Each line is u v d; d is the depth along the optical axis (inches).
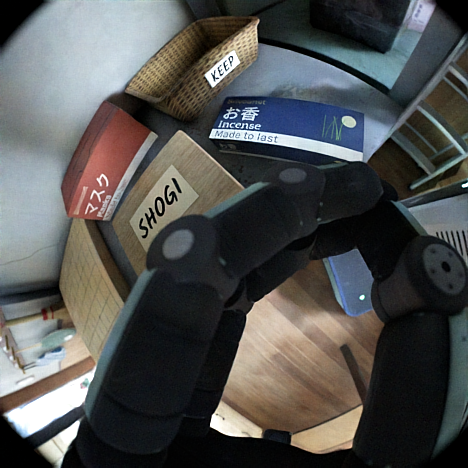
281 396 37.64
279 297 40.25
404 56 4.20
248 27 4.60
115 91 7.48
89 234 9.45
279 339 39.51
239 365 42.39
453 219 4.77
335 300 35.95
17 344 8.77
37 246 9.11
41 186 7.24
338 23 4.61
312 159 5.62
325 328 36.11
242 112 5.88
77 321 10.71
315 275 37.90
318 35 6.03
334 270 27.68
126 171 8.88
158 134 9.03
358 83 5.52
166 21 5.35
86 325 9.96
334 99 5.98
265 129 5.57
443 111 13.66
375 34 3.81
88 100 6.49
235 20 5.05
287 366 38.16
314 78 6.25
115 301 8.22
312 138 5.06
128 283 9.28
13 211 5.80
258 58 7.24
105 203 8.94
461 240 4.33
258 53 7.25
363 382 19.46
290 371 37.75
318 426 31.90
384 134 5.27
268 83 7.00
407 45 3.89
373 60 5.06
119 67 6.29
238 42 5.28
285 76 6.73
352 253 26.76
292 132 5.27
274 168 2.15
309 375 35.95
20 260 7.73
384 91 5.36
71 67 4.01
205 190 5.57
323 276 37.29
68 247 10.98
